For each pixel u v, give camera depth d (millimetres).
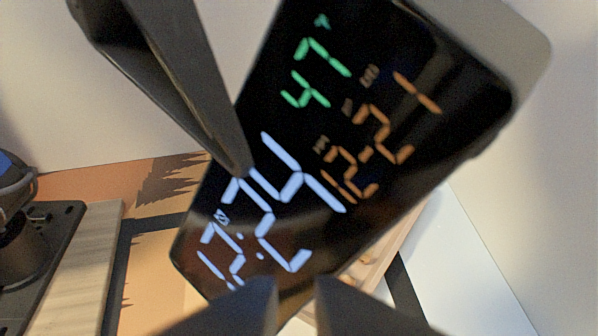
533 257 402
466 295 447
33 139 585
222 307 81
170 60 133
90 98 559
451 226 512
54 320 439
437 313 435
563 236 357
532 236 399
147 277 485
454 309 437
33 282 460
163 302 461
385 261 460
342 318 73
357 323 70
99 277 473
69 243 509
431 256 484
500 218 449
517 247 426
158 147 623
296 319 438
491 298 443
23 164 424
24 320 431
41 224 520
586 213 327
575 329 359
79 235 518
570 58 321
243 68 563
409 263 479
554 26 332
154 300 463
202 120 154
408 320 71
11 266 439
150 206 563
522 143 393
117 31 167
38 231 497
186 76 136
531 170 386
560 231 359
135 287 476
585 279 339
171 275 485
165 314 451
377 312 76
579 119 320
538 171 376
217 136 148
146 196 577
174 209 557
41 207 541
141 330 439
